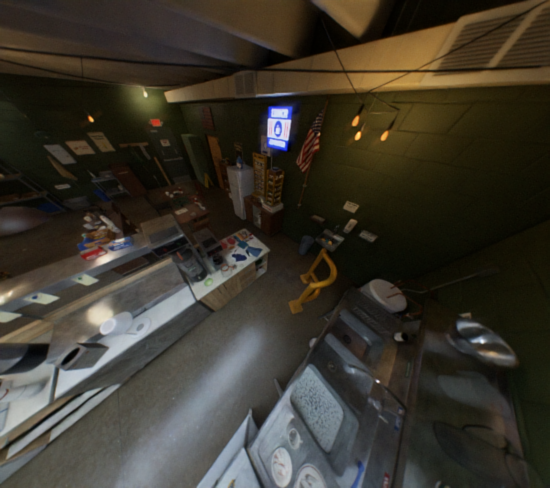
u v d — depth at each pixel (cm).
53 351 108.6
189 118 461.4
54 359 105.5
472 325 75.3
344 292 255.3
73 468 121.8
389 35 109.3
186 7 83.2
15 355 96.8
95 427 138.3
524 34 63.1
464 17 70.8
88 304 135.5
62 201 419.0
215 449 131.8
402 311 158.4
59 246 315.0
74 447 129.5
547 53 61.9
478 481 46.7
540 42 61.6
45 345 113.1
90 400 144.5
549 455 45.2
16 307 86.8
